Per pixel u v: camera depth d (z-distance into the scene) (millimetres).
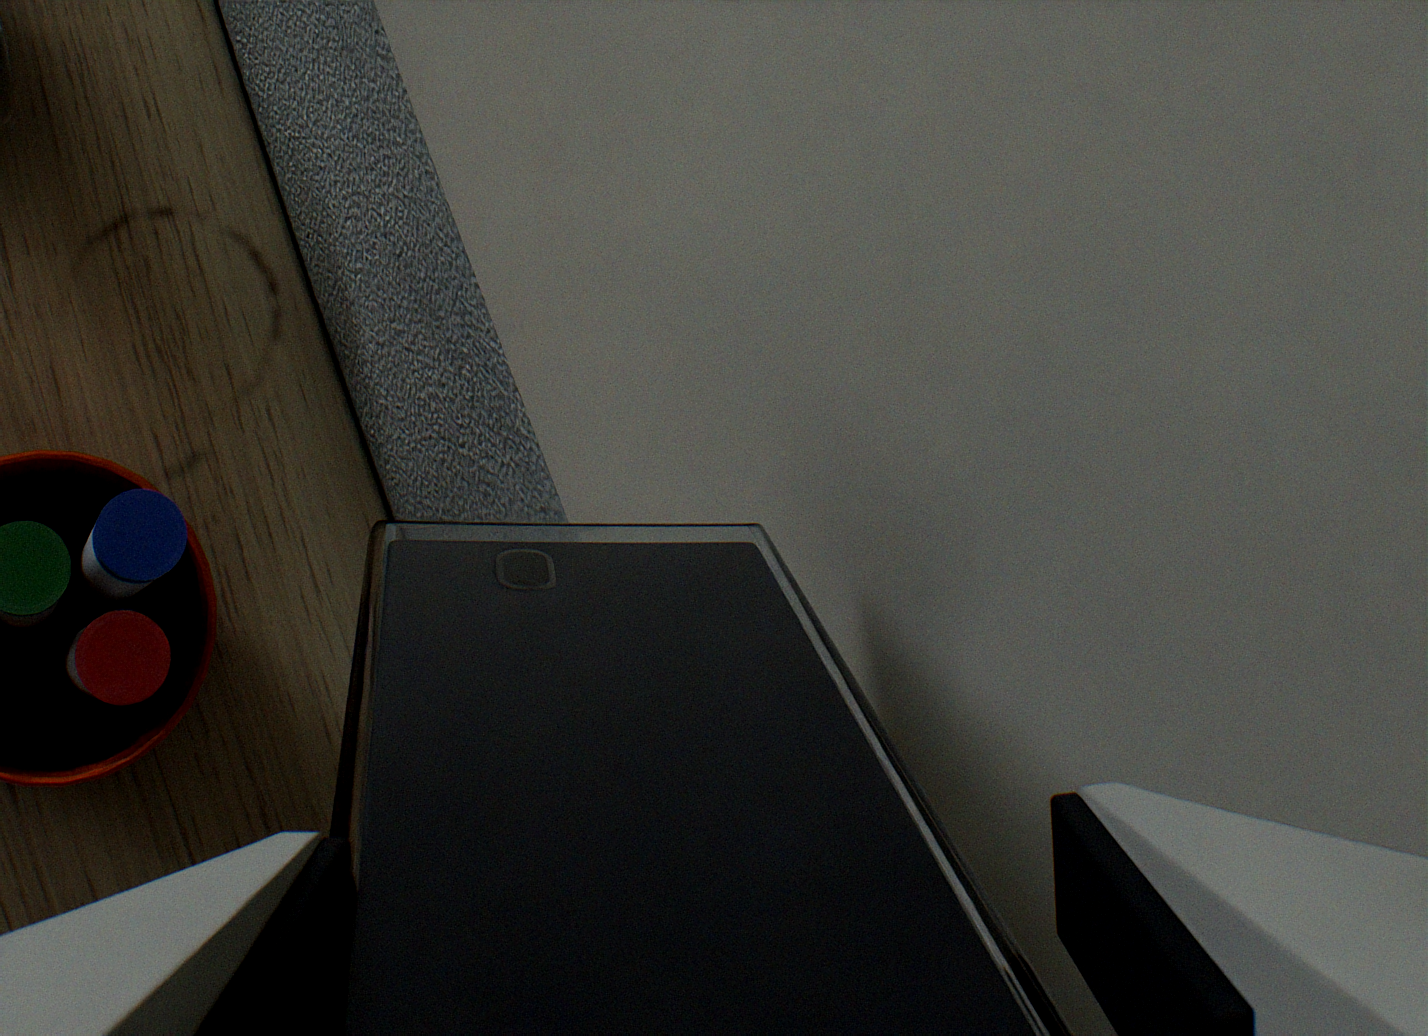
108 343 405
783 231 166
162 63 446
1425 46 91
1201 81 109
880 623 164
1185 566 119
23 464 313
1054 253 127
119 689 247
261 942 75
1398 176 95
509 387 307
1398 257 96
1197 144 110
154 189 429
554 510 300
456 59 243
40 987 60
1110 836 80
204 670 300
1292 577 109
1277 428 108
